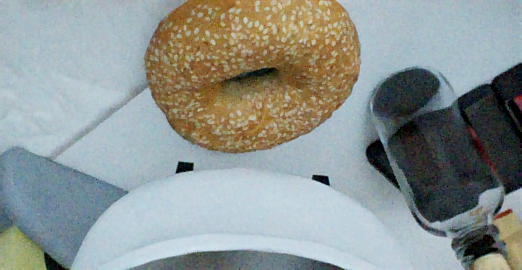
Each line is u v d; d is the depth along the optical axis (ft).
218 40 0.790
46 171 0.990
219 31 0.786
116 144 1.029
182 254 0.314
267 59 0.819
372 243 0.435
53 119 0.955
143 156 1.066
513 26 1.015
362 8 0.918
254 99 0.923
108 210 0.478
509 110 1.093
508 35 1.029
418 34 0.983
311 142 1.135
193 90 0.858
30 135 0.971
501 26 1.009
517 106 1.111
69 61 0.877
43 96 0.915
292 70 0.865
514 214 1.479
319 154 1.168
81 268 0.416
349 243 0.417
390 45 0.989
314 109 0.918
